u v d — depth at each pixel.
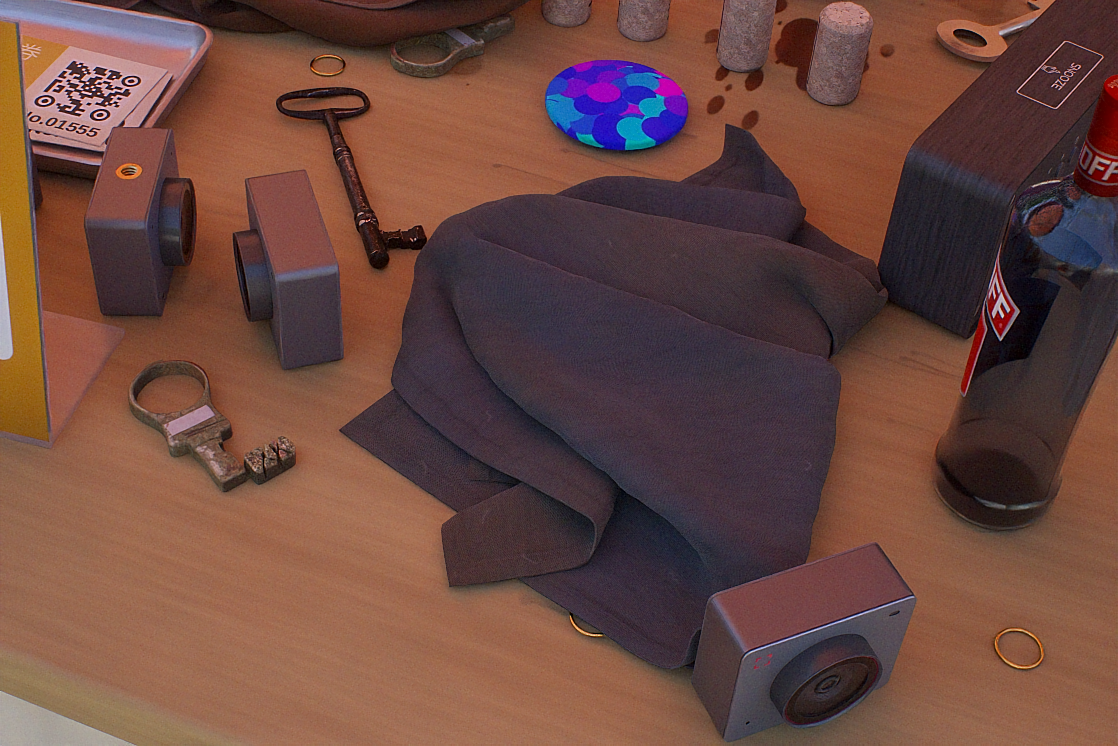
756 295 0.550
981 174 0.528
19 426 0.510
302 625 0.470
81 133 0.621
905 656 0.474
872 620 0.434
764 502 0.494
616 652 0.469
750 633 0.423
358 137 0.637
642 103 0.648
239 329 0.556
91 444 0.515
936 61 0.698
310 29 0.671
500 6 0.664
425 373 0.536
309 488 0.507
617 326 0.541
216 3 0.685
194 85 0.656
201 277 0.574
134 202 0.534
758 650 0.420
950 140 0.539
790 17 0.716
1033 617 0.486
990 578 0.496
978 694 0.466
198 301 0.565
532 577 0.483
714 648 0.436
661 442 0.505
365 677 0.459
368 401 0.535
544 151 0.637
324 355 0.542
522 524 0.494
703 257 0.555
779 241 0.561
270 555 0.488
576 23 0.699
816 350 0.543
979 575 0.497
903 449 0.533
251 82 0.659
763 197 0.593
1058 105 0.557
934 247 0.552
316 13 0.669
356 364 0.547
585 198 0.597
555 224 0.572
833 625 0.427
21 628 0.464
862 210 0.621
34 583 0.475
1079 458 0.534
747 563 0.468
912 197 0.546
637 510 0.503
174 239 0.548
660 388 0.529
